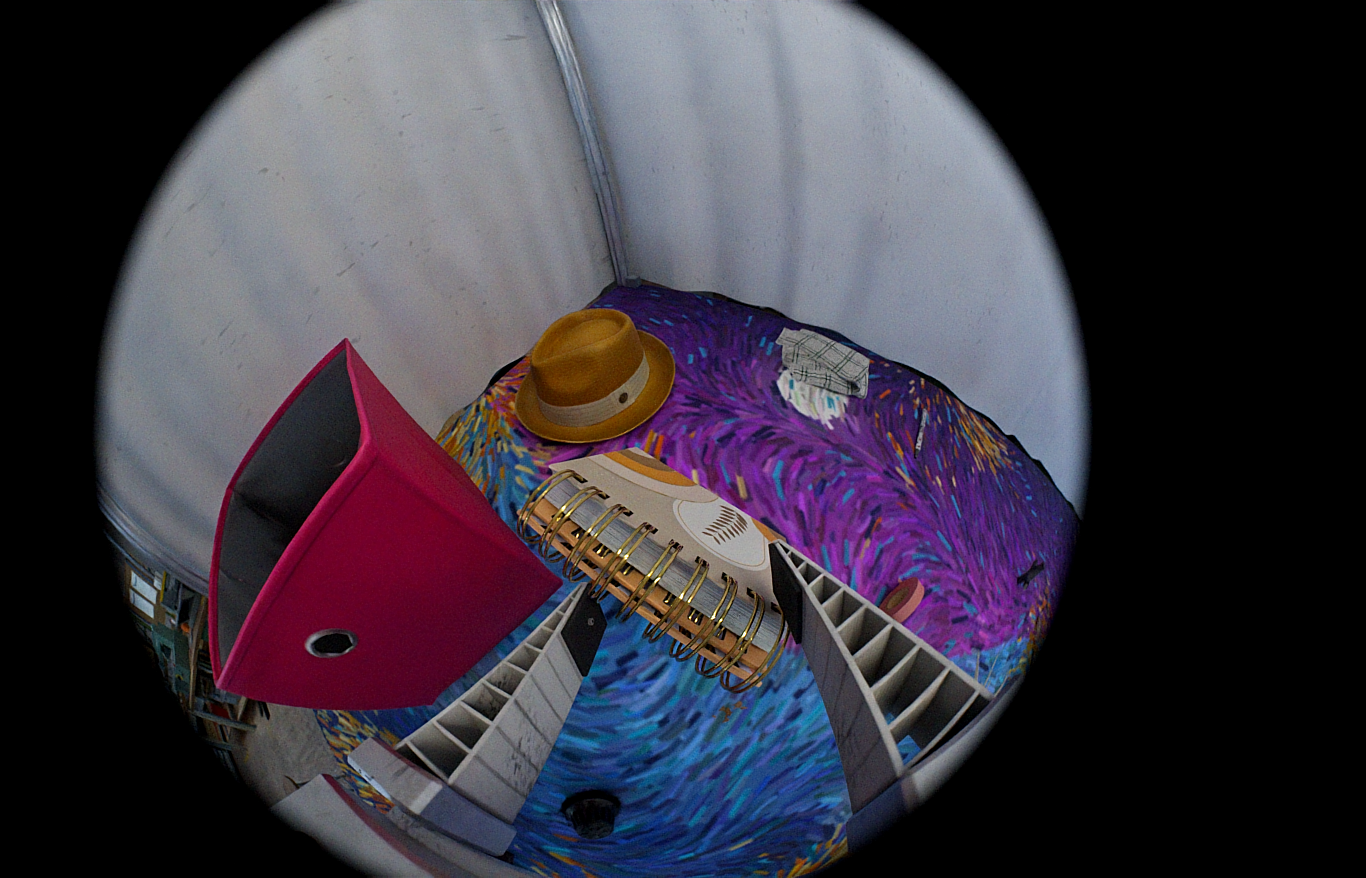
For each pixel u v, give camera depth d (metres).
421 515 0.133
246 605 0.100
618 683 0.224
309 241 0.218
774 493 0.310
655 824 0.094
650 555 0.112
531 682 0.058
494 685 0.059
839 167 0.221
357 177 0.217
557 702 0.062
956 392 0.265
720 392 0.428
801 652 0.189
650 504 0.134
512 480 0.418
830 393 0.370
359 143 0.186
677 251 0.575
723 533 0.134
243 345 0.195
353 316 0.326
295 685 0.071
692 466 0.364
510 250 0.491
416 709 0.215
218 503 0.188
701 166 0.397
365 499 0.103
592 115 0.383
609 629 0.264
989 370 0.168
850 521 0.253
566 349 0.417
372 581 0.116
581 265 0.633
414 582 0.140
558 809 0.122
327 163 0.169
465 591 0.177
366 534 0.108
